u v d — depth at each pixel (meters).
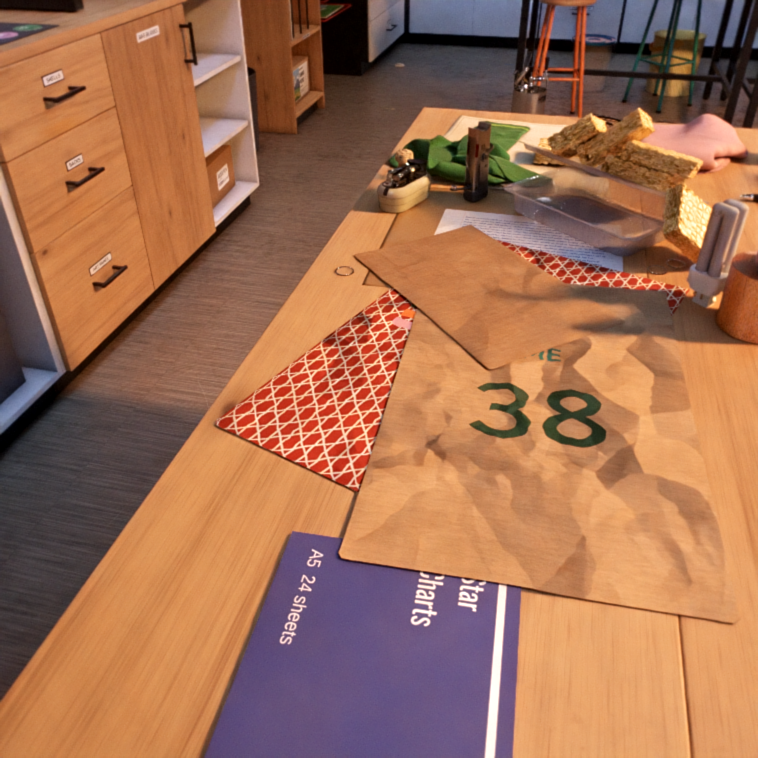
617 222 0.860
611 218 0.869
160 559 0.460
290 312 0.705
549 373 0.616
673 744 0.363
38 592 1.536
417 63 5.325
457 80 4.927
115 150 2.080
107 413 2.025
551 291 0.726
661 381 0.607
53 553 1.621
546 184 0.918
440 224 0.866
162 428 1.971
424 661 0.398
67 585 1.550
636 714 0.376
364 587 0.438
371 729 0.367
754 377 0.614
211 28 2.806
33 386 1.946
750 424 0.564
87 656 0.404
